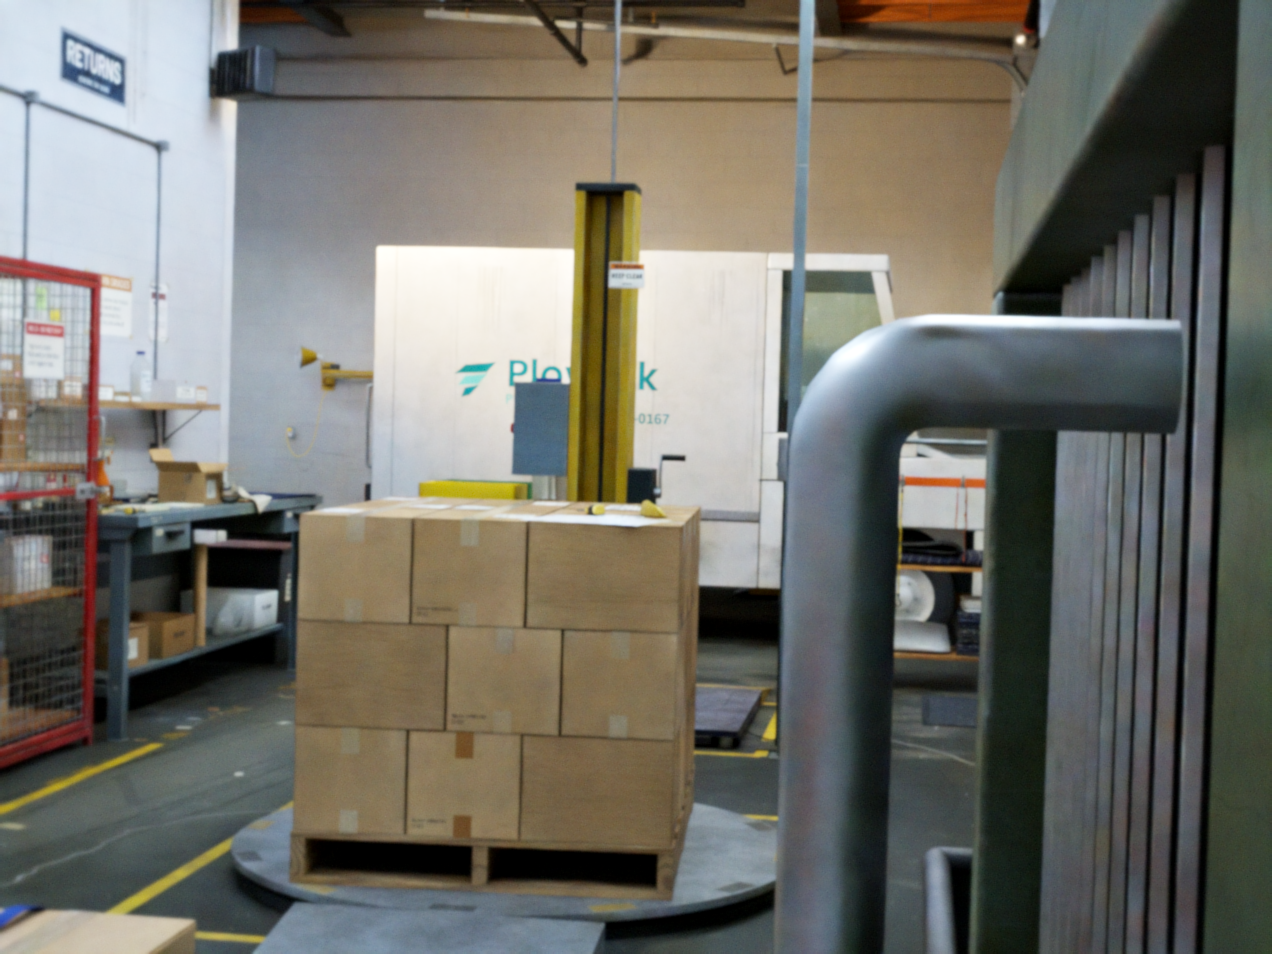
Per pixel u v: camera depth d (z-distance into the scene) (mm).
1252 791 192
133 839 5788
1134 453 550
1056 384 255
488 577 4935
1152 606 506
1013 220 733
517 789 4946
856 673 260
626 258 6744
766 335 11234
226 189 10226
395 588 4954
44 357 6847
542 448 6793
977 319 261
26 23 7921
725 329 11267
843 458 259
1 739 6709
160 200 9329
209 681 9175
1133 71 336
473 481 7658
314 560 4967
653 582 4904
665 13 14937
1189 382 460
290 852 4987
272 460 15626
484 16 14033
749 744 7826
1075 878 689
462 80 15129
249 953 4612
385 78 15218
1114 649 596
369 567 4958
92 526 7304
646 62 14918
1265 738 186
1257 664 192
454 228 15362
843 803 260
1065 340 256
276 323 15593
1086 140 421
